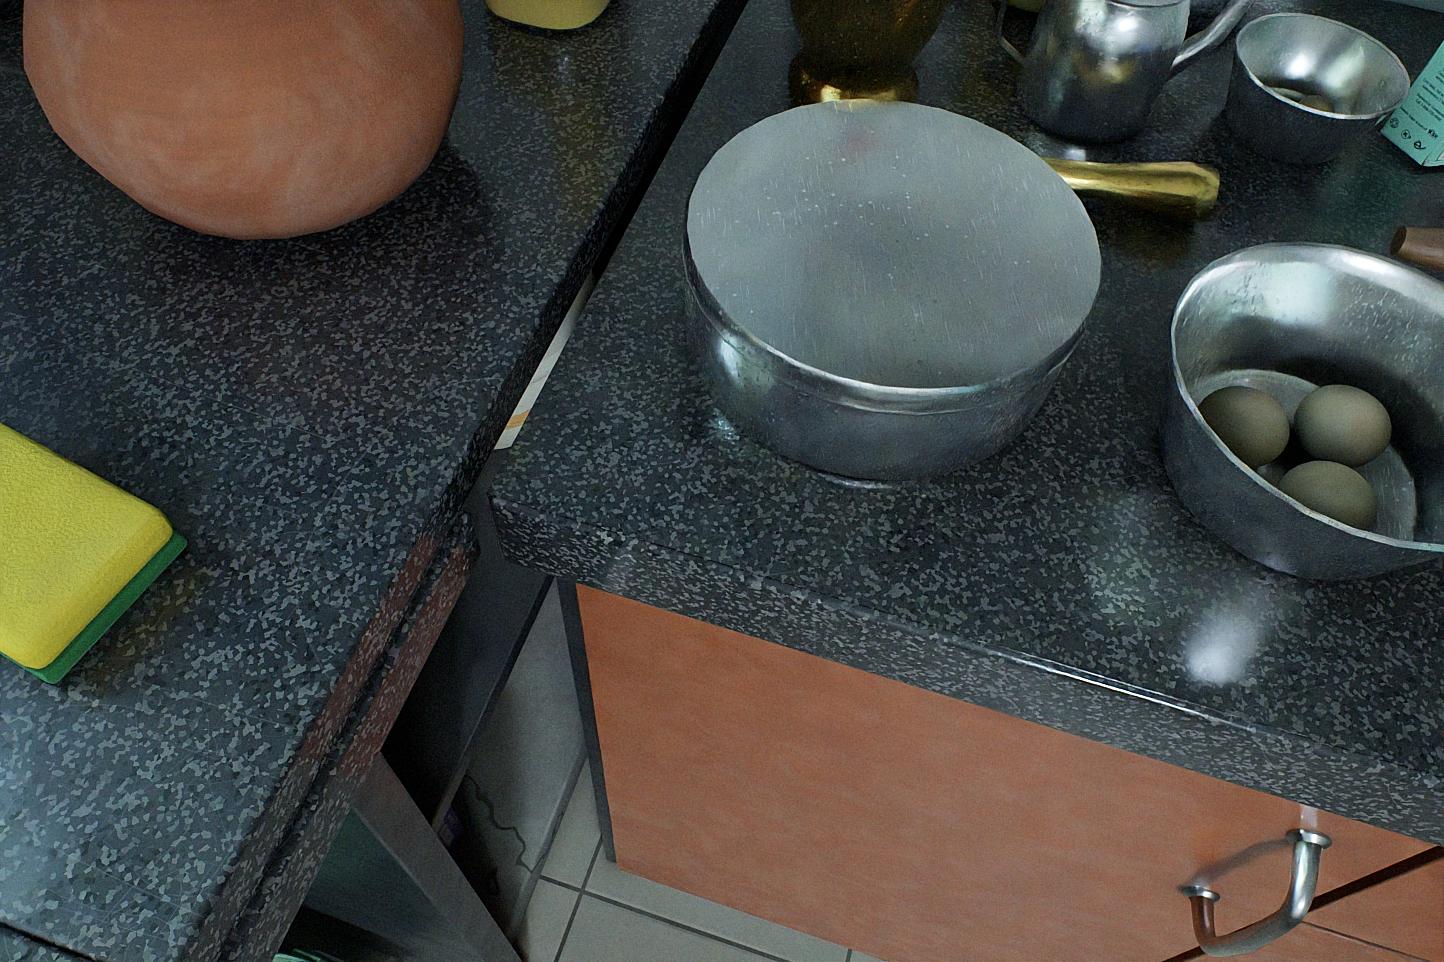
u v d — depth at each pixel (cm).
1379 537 38.9
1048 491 48.0
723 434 49.0
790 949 112.2
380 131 46.5
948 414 43.8
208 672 39.2
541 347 51.5
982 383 42.4
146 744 37.6
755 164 49.1
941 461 46.8
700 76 91.5
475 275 51.4
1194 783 52.2
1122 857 63.0
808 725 61.5
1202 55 60.6
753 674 58.0
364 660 41.3
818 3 56.2
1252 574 46.0
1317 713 42.4
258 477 44.2
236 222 47.9
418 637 45.1
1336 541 40.6
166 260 51.1
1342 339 50.3
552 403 49.6
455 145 56.8
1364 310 49.2
